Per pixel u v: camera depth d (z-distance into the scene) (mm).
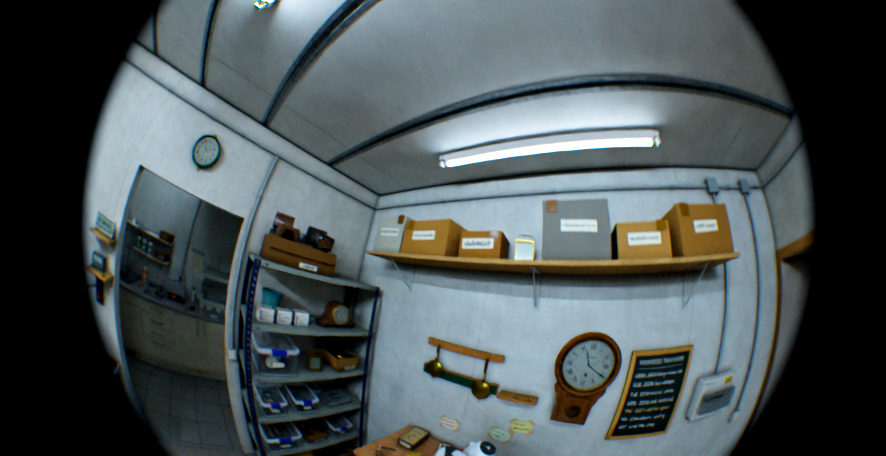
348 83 759
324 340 1279
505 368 945
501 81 693
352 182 1746
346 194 1693
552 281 1001
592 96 625
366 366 1287
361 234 1828
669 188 756
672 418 293
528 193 1220
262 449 379
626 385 568
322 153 1366
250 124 911
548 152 1046
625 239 665
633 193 887
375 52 607
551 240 822
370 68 684
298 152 1285
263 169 1054
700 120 404
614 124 711
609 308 793
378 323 1488
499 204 1322
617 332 725
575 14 339
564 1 310
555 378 795
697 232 451
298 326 970
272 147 1094
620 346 687
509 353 970
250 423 553
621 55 401
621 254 659
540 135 939
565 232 800
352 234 1743
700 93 301
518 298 1063
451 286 1295
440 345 1164
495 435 780
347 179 1699
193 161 581
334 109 926
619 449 387
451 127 1011
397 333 1369
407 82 758
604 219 726
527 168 1234
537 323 962
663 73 359
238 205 907
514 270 1043
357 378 1401
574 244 765
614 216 922
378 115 972
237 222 1935
